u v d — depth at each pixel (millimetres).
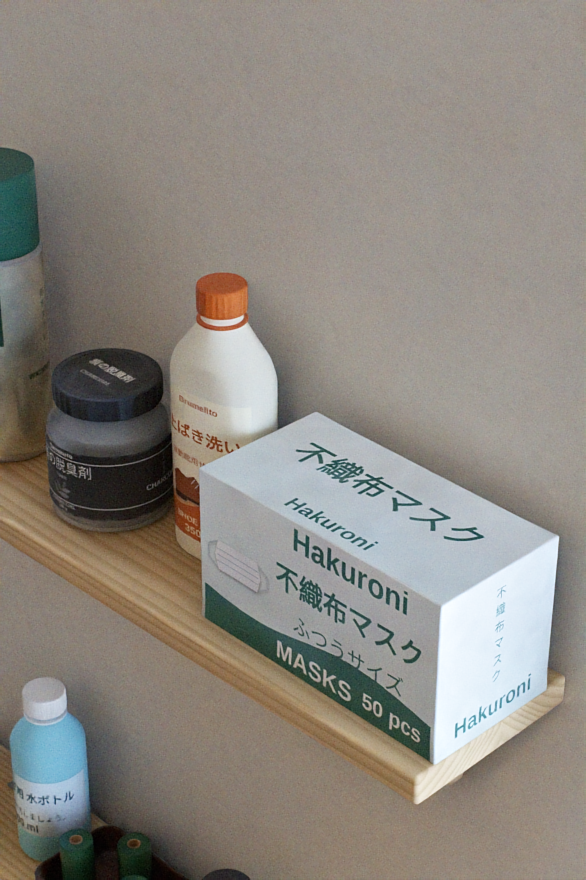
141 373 1212
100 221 1273
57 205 1301
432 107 1020
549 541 1036
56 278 1335
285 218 1138
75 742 1468
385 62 1033
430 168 1037
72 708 1544
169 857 1519
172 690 1424
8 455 1299
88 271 1304
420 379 1105
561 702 1120
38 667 1559
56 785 1470
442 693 1016
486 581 1005
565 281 998
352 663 1058
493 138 997
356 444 1122
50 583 1496
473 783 1207
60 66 1242
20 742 1464
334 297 1132
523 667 1065
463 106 1004
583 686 1101
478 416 1081
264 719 1350
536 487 1069
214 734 1405
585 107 946
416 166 1044
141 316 1279
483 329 1053
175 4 1138
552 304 1010
